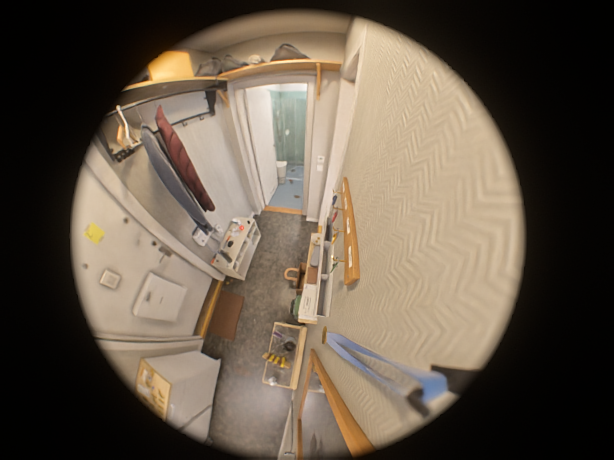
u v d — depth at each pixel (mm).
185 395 426
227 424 558
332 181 1559
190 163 523
